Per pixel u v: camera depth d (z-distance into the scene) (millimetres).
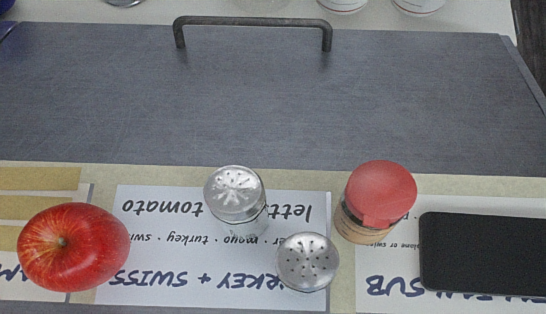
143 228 416
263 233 413
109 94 536
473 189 427
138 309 390
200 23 580
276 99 531
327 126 498
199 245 410
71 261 343
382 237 379
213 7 712
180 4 715
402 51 606
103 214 368
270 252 407
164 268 402
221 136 486
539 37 1734
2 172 437
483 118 510
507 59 594
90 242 347
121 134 487
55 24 651
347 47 613
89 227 351
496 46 617
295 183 431
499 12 704
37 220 352
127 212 422
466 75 568
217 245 410
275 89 545
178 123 500
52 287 349
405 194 313
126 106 521
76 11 712
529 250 396
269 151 470
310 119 506
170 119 505
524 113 516
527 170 453
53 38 624
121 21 704
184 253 407
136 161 459
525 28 1751
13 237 413
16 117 506
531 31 1745
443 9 707
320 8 710
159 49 606
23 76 561
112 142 478
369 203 311
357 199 312
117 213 422
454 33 640
